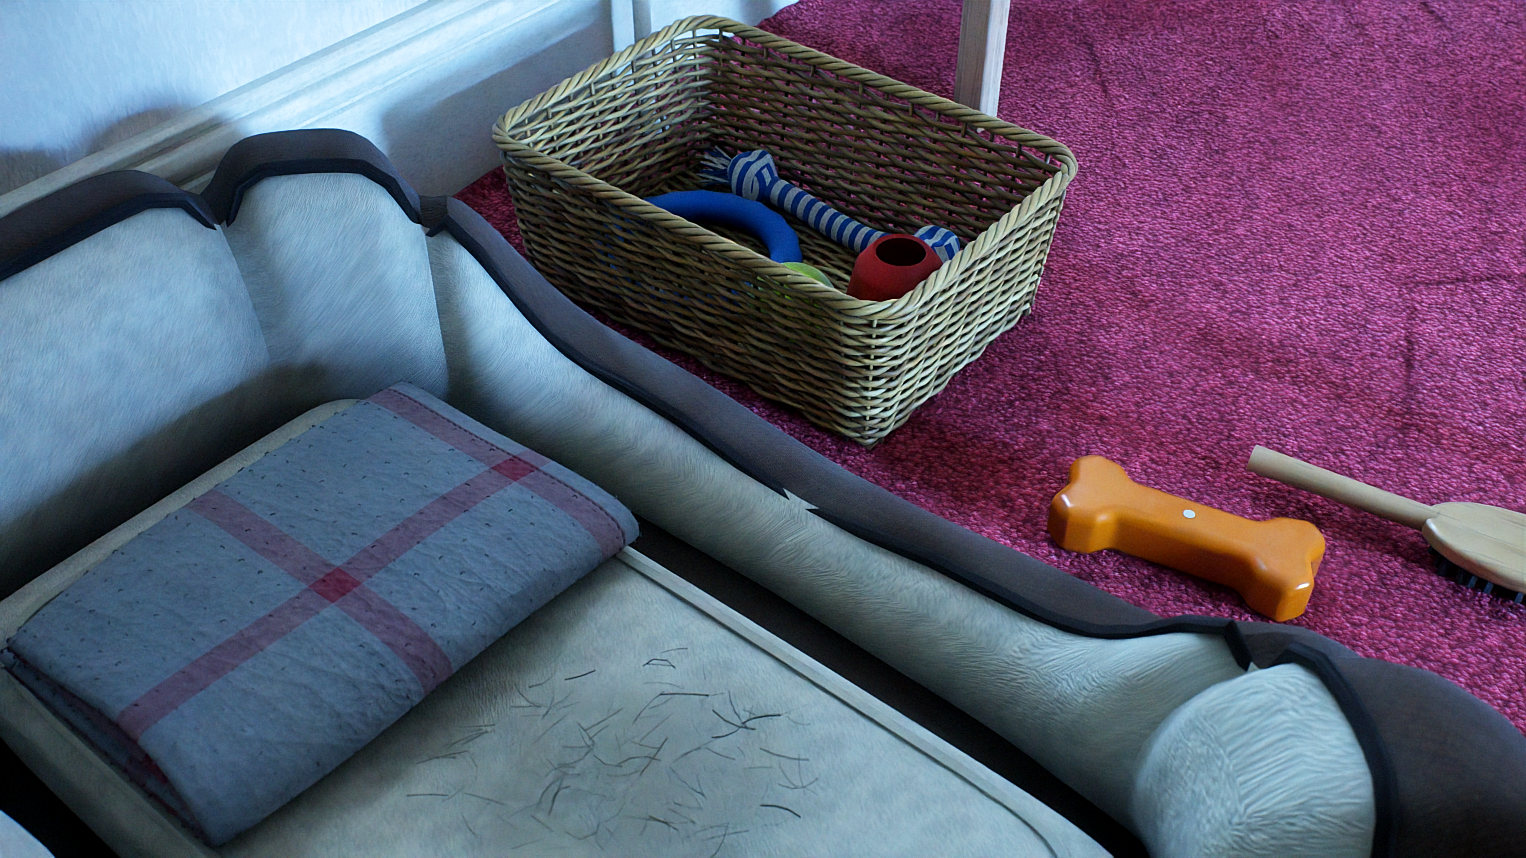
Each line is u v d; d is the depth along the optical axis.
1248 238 1.178
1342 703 0.582
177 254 0.843
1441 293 1.124
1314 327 1.092
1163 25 1.451
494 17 1.162
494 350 0.891
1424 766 0.555
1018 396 1.033
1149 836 0.681
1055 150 1.033
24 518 0.798
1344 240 1.176
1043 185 0.999
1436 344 1.078
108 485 0.837
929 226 1.104
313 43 1.065
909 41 1.426
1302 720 0.592
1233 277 1.139
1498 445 0.996
